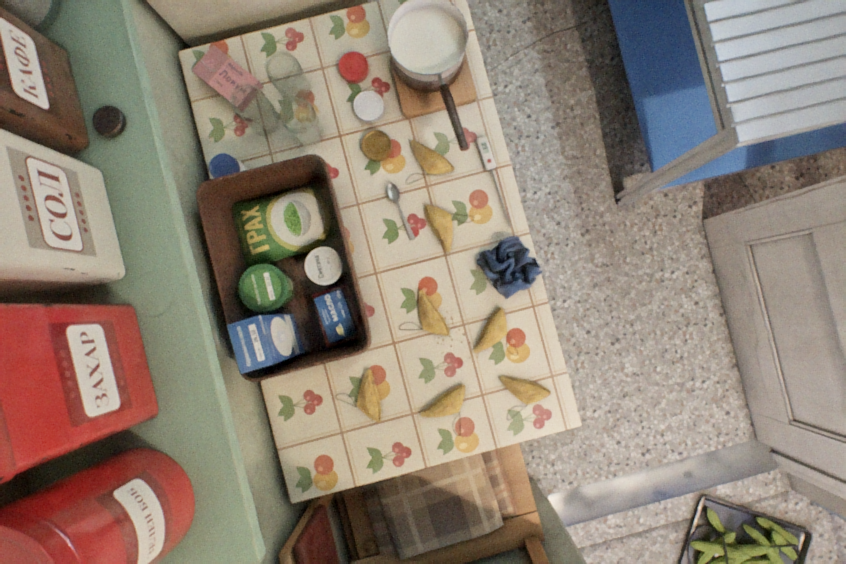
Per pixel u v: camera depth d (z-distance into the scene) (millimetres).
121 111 449
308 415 984
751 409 1714
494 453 1261
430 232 999
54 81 419
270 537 881
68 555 295
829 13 1050
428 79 926
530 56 1780
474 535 1229
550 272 1750
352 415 985
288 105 1008
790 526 1702
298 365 882
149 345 441
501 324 973
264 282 894
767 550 1614
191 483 437
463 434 984
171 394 440
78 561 299
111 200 446
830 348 1316
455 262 997
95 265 402
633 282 1751
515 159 1765
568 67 1779
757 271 1537
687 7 1119
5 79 364
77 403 345
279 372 855
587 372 1738
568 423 987
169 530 394
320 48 1013
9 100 362
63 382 337
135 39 461
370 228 999
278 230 943
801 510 1724
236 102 979
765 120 1040
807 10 1050
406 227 993
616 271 1752
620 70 1780
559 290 1748
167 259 444
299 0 1036
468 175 1004
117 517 343
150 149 448
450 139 1007
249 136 1005
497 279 981
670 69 1541
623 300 1748
